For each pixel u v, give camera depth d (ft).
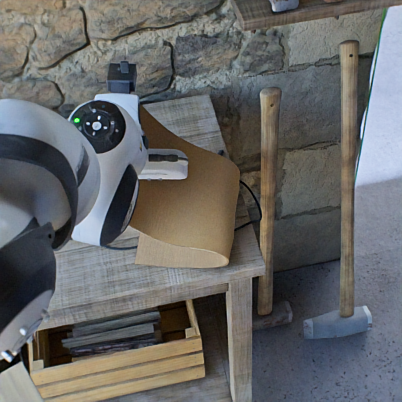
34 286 1.451
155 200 3.829
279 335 6.575
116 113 2.633
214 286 4.132
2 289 1.391
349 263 6.053
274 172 5.028
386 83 9.024
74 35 4.503
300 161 5.878
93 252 4.048
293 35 4.873
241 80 5.067
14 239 1.481
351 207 5.729
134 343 5.260
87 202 1.958
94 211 2.664
